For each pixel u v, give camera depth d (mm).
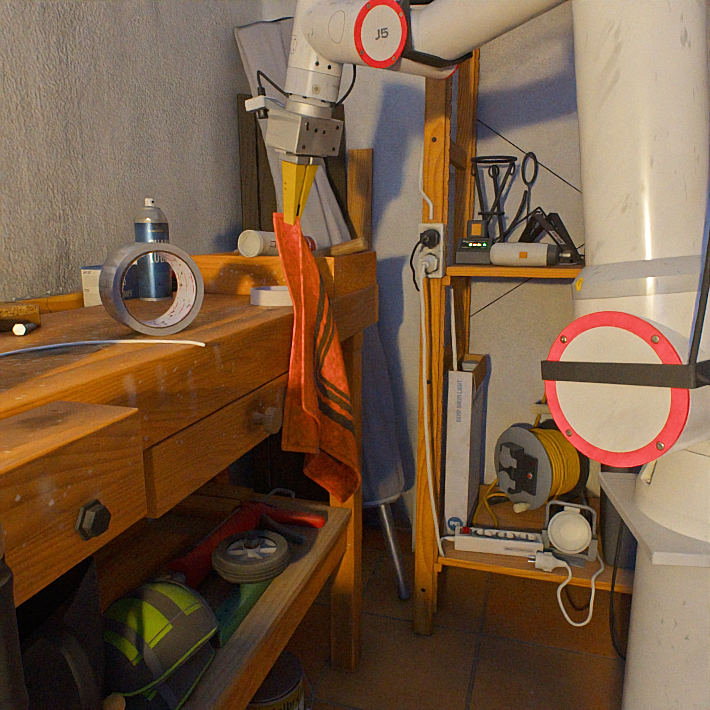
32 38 1054
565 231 1486
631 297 442
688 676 579
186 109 1503
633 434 447
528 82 1689
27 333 744
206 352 694
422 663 1430
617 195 451
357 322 1248
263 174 1756
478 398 1610
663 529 565
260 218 1770
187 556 1020
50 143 1106
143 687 720
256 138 1864
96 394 525
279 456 1824
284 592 1014
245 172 1736
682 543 540
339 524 1245
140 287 1072
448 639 1513
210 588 1025
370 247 1880
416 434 1880
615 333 450
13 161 1033
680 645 580
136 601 775
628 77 437
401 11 775
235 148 1744
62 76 1123
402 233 1873
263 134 1691
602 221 464
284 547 988
